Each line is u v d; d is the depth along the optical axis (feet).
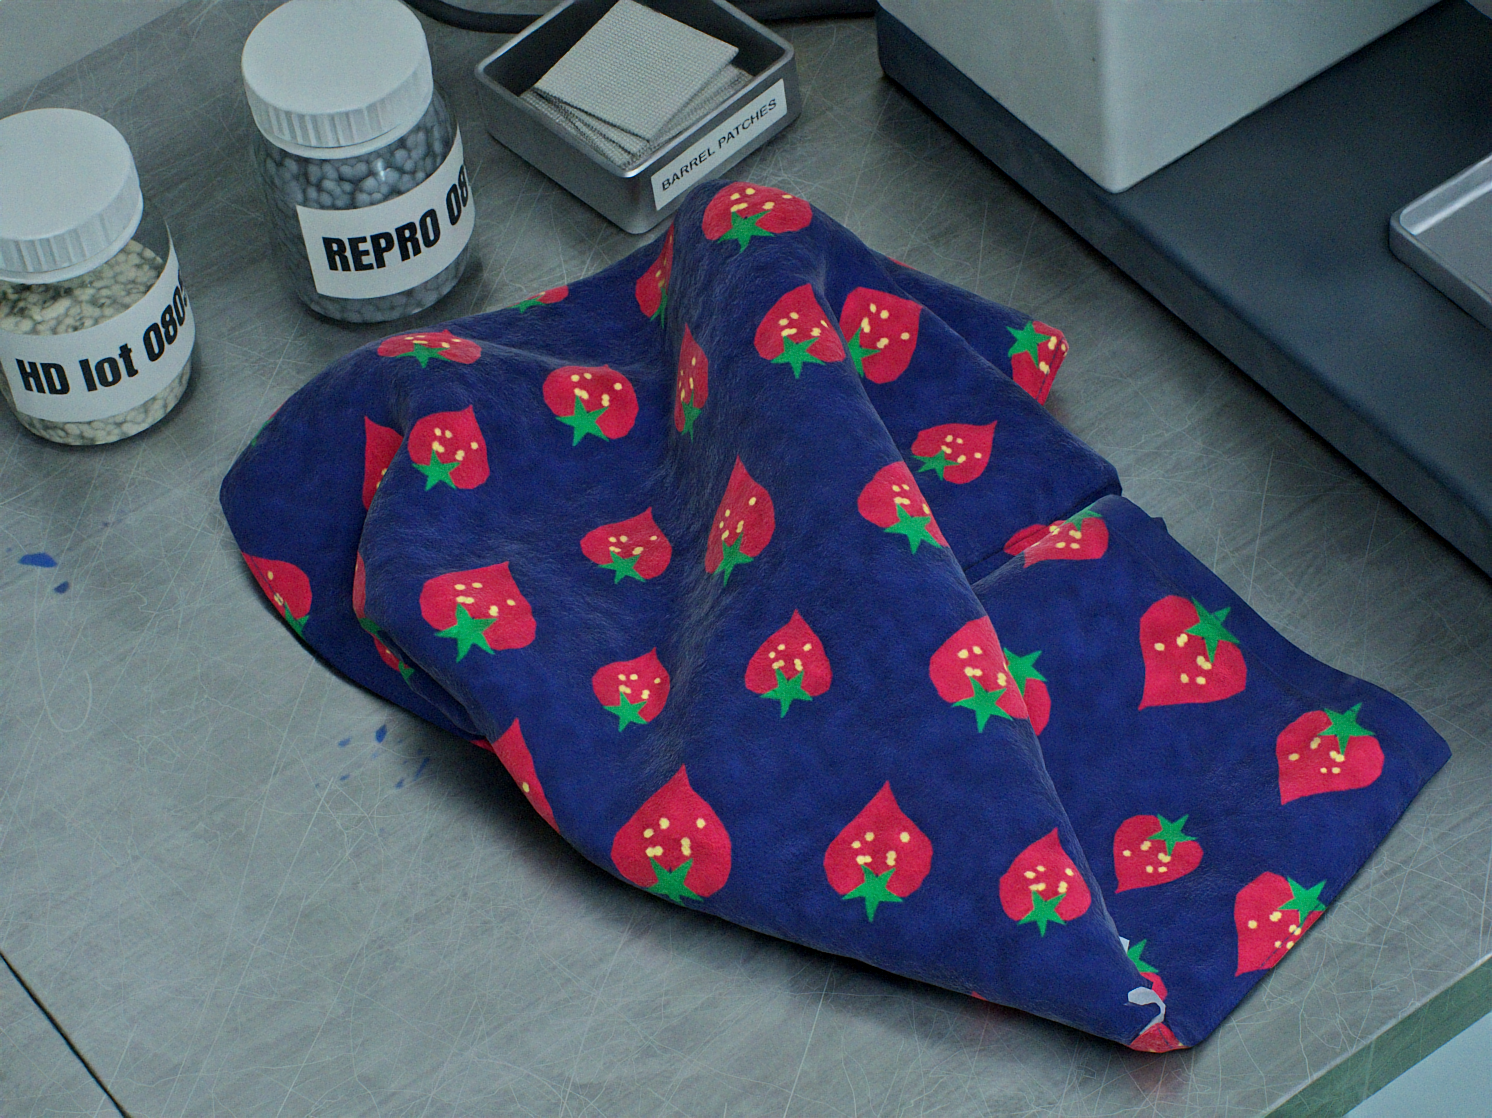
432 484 4.157
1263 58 4.401
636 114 4.590
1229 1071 3.804
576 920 3.983
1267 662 4.062
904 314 4.262
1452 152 4.401
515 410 4.244
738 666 3.972
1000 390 4.226
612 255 4.561
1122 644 4.020
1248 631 4.070
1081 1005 3.789
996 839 3.831
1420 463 4.138
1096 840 3.959
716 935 3.956
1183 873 3.923
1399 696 4.064
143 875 4.067
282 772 4.134
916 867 3.852
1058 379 4.379
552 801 3.968
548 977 3.943
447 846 4.055
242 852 4.074
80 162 4.272
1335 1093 3.833
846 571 3.963
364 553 4.112
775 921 3.893
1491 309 4.199
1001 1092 3.812
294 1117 3.867
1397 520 4.210
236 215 4.658
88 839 4.103
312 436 4.275
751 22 4.626
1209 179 4.410
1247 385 4.348
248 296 4.573
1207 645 4.049
